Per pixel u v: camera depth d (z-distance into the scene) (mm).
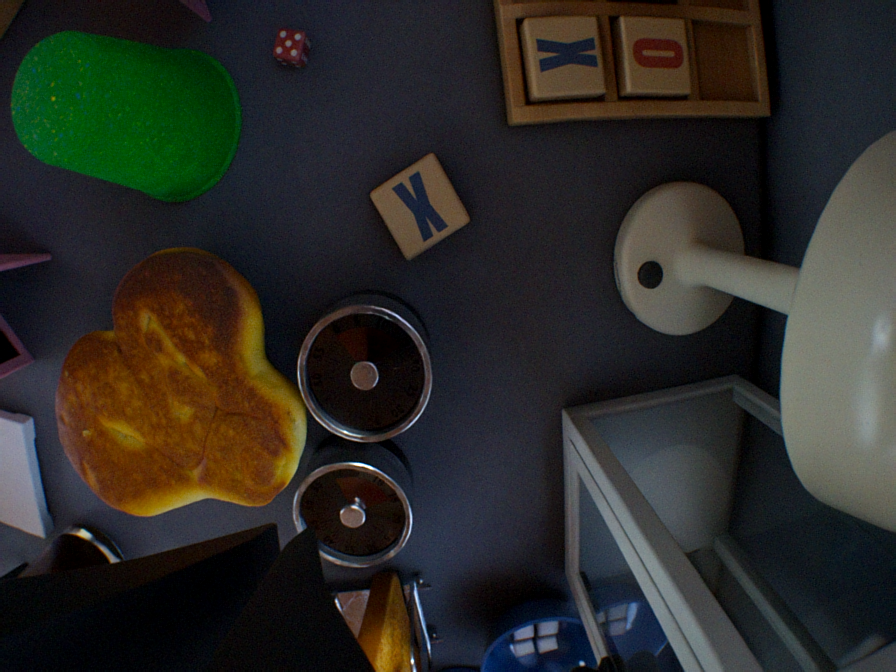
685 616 131
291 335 270
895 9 133
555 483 299
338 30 228
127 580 55
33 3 210
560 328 272
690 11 211
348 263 260
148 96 163
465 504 301
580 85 214
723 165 249
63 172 240
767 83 221
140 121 163
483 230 257
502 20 214
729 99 230
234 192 248
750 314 273
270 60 231
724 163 249
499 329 272
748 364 282
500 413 285
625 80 215
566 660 315
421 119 241
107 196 245
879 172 85
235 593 78
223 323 226
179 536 306
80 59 133
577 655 310
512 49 218
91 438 223
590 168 249
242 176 246
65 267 255
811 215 221
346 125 241
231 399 232
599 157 248
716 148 246
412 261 261
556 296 267
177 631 61
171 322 223
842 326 88
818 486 108
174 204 248
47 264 254
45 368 271
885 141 89
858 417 85
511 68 220
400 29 229
